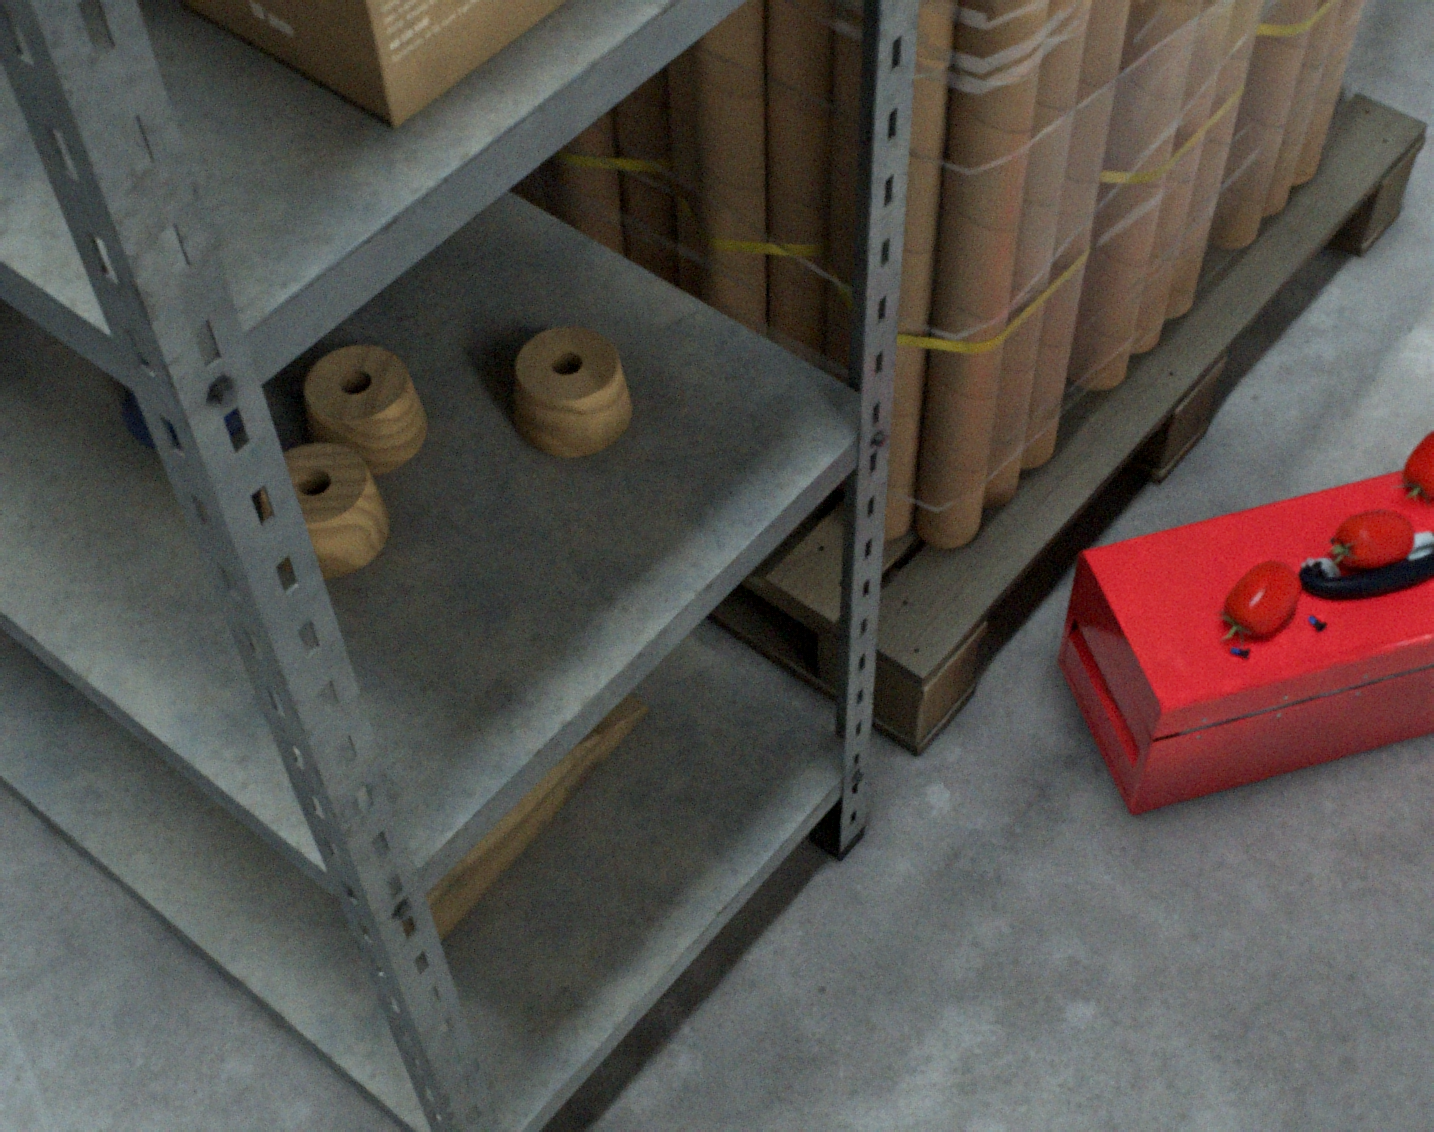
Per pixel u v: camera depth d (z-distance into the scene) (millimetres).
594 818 1675
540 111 855
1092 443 1923
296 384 1370
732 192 1651
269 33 859
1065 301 1725
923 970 1746
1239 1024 1707
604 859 1652
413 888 1144
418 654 1231
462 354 1382
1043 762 1869
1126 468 2078
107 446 1341
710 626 1974
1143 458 2055
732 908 1640
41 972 1771
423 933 1186
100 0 633
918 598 1820
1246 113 1933
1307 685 1721
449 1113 1371
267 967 1602
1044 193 1558
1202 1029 1705
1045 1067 1689
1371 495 1808
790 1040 1711
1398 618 1726
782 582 1836
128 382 798
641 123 1722
